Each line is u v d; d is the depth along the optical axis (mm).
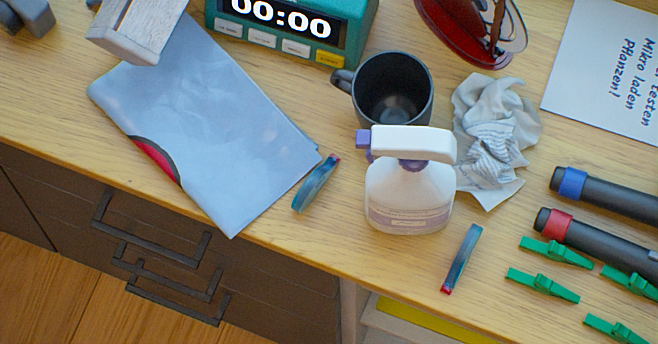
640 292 1956
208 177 1996
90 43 2058
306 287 2187
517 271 1967
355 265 1984
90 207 2259
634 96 2028
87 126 2031
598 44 2046
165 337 2777
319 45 2007
